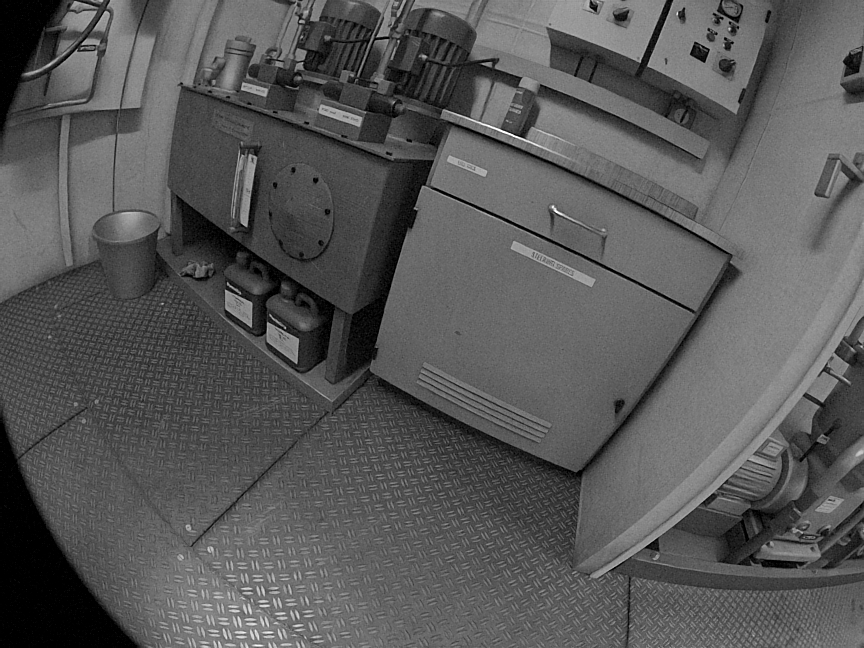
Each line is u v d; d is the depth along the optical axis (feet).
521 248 2.502
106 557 0.569
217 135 2.613
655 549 2.328
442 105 3.111
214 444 1.947
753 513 2.616
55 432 0.852
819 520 2.025
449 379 2.984
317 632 1.149
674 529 2.530
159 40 2.128
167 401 1.955
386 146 2.592
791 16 2.140
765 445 2.275
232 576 1.183
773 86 2.439
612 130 3.415
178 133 2.778
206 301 2.982
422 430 3.164
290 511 1.855
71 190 1.775
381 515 2.183
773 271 1.810
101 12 0.780
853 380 2.170
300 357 2.997
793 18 2.096
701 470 1.674
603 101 3.206
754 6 2.165
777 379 1.418
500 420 3.009
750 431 1.532
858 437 1.828
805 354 1.343
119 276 2.253
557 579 2.118
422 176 2.868
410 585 1.743
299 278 2.782
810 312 1.336
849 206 1.215
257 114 2.428
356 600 1.484
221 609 0.926
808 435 2.621
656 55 2.632
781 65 2.315
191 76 2.786
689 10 2.391
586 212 2.324
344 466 2.436
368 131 2.409
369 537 1.971
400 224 2.905
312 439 2.515
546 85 3.289
